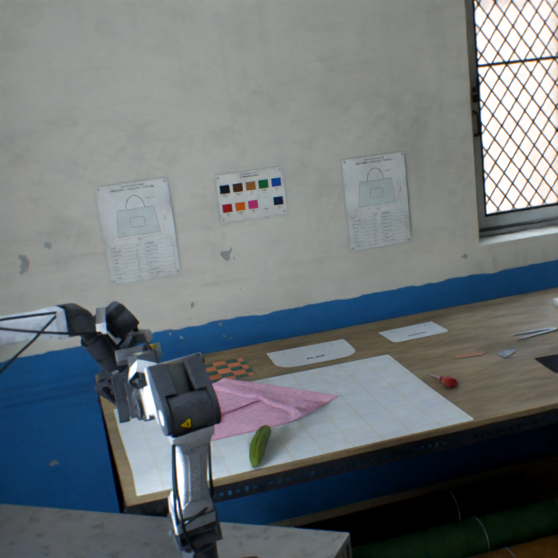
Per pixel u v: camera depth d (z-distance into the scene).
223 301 2.969
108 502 3.007
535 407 2.288
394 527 2.907
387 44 2.938
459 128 3.078
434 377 2.548
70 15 2.639
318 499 3.238
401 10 2.927
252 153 2.888
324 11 2.854
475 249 3.199
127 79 2.725
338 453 2.150
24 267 2.759
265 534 1.862
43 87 2.661
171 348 2.953
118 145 2.760
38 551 1.884
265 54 2.830
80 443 2.934
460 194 3.134
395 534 2.909
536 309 3.046
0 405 2.831
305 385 2.581
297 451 2.175
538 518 2.836
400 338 2.891
